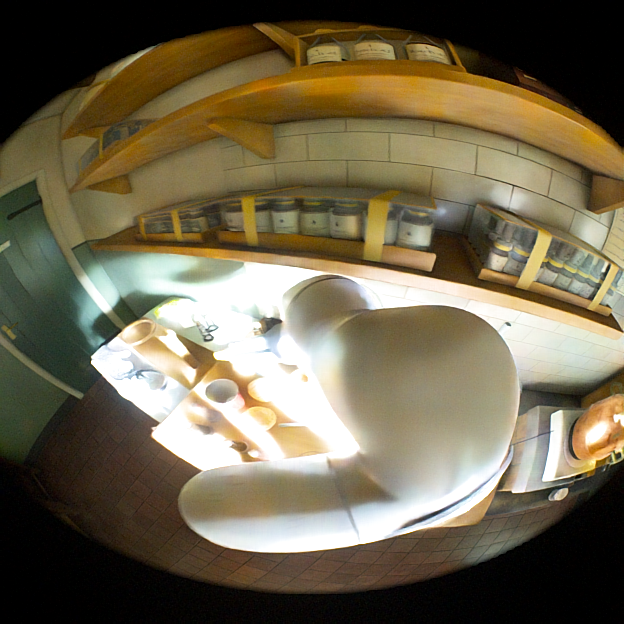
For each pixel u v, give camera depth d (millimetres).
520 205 248
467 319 64
